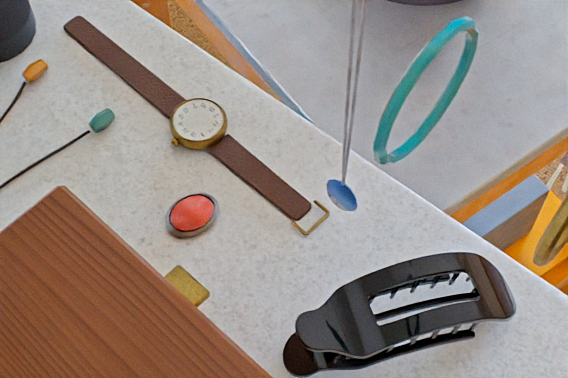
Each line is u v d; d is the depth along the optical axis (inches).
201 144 23.01
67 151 23.32
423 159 27.46
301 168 23.01
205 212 22.08
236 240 22.04
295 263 21.73
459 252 20.13
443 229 22.14
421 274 19.56
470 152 27.56
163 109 23.78
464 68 16.44
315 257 21.80
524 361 20.50
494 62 29.20
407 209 22.41
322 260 21.76
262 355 20.62
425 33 29.80
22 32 24.43
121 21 25.39
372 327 19.22
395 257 21.78
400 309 20.14
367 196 22.60
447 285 21.42
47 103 24.06
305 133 23.52
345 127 18.08
